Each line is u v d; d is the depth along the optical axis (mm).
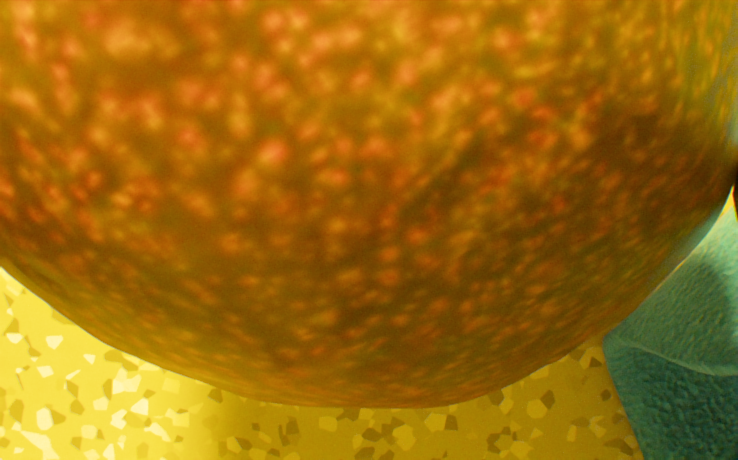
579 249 100
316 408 200
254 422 201
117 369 199
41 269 97
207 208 86
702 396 194
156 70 80
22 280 102
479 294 98
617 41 89
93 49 80
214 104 81
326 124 83
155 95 81
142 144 83
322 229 87
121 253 90
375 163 85
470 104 86
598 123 91
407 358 101
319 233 87
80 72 81
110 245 89
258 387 106
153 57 80
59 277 96
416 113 85
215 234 87
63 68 81
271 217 86
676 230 110
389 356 100
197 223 86
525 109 88
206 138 82
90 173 85
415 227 90
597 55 88
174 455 202
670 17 92
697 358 162
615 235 102
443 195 89
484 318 100
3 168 89
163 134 82
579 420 200
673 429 196
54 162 86
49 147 85
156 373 199
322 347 97
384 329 97
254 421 201
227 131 82
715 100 102
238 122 82
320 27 80
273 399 114
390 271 92
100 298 96
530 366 118
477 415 200
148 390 200
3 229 94
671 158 100
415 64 83
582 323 114
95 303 97
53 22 80
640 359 193
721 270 168
